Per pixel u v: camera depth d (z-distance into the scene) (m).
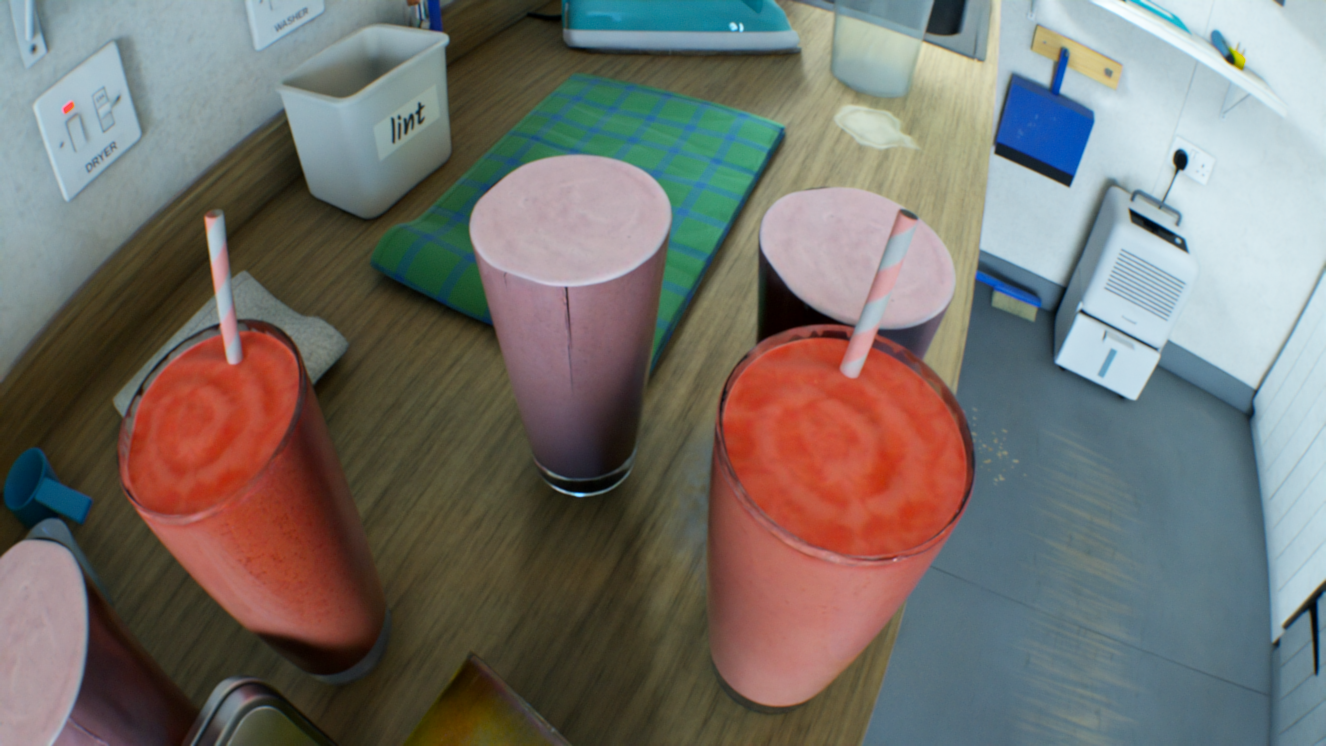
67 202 0.365
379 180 0.526
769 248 0.283
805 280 0.271
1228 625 1.200
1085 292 1.581
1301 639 0.975
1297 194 1.211
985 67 0.826
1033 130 1.567
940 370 0.455
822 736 0.299
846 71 0.760
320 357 0.411
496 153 0.583
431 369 0.441
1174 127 1.374
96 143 0.370
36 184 0.330
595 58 0.749
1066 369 1.756
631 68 0.733
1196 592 1.274
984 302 1.920
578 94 0.658
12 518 0.327
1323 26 0.905
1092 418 1.640
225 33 0.462
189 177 0.483
